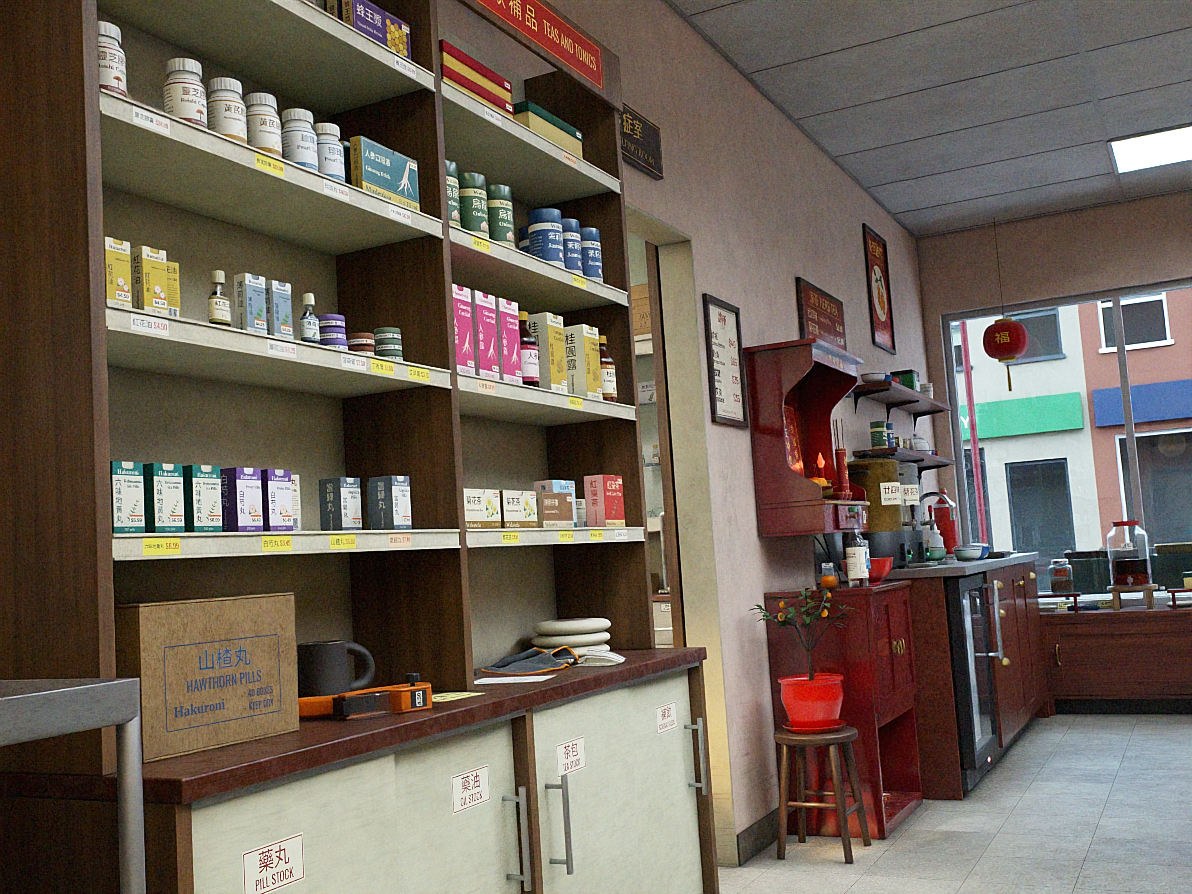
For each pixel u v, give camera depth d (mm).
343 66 2118
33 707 1155
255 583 2036
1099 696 6476
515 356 2418
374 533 1936
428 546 2065
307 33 1980
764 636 4305
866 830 4014
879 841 4073
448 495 2166
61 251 1508
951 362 7430
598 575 2900
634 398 2880
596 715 2312
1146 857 3665
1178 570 7237
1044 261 7146
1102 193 6755
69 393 1488
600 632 2717
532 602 2849
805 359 4300
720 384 4145
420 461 2198
